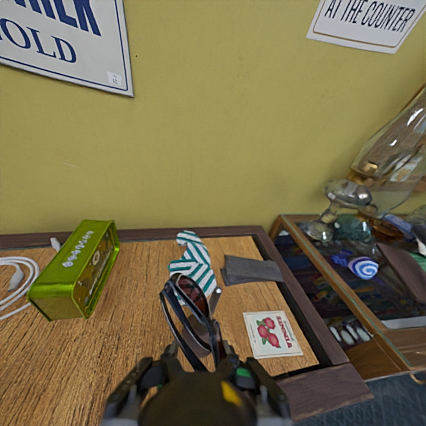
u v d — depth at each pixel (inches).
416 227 23.22
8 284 16.19
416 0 16.14
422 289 21.05
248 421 4.10
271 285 20.43
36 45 12.56
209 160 20.33
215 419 3.56
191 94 15.92
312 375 14.85
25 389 12.17
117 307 15.92
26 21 12.01
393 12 16.15
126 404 5.69
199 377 4.58
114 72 13.86
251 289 19.56
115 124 16.11
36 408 11.72
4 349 13.32
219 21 13.65
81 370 12.90
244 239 25.37
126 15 12.58
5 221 19.85
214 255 22.15
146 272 18.80
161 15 12.87
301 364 15.43
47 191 18.67
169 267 19.55
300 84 17.54
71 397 12.08
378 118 22.04
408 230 28.75
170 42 13.69
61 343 13.76
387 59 18.22
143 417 5.02
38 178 17.72
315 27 15.25
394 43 17.53
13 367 12.76
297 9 14.37
